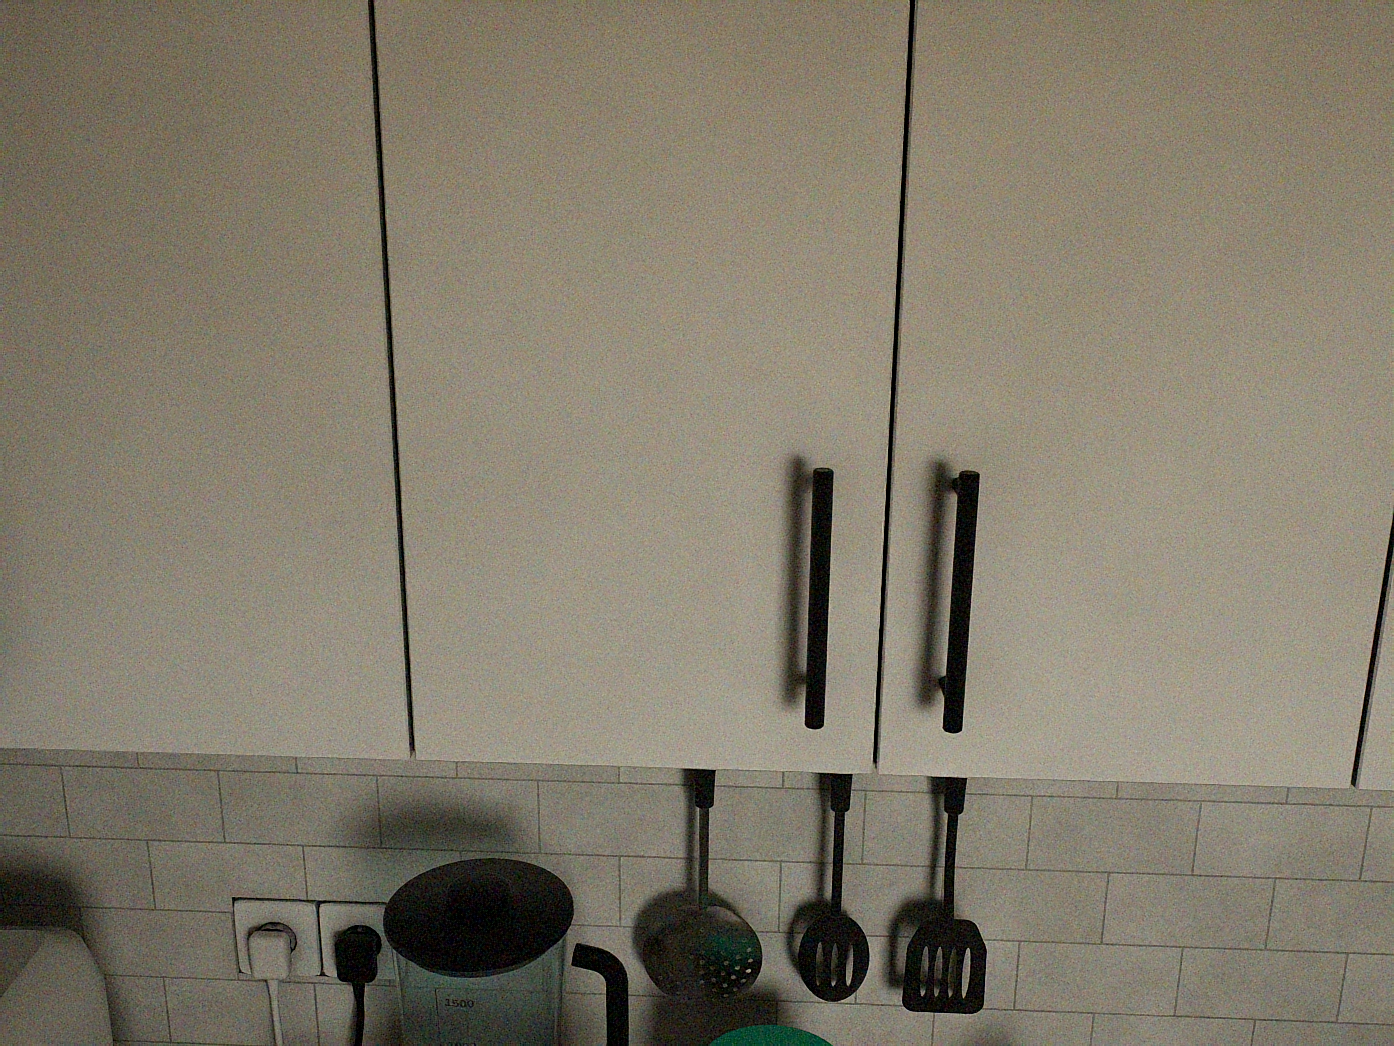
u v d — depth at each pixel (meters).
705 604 0.830
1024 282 0.766
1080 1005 1.265
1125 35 0.727
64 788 1.258
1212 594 0.812
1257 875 1.218
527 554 0.828
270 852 1.265
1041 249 0.761
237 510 0.829
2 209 0.786
